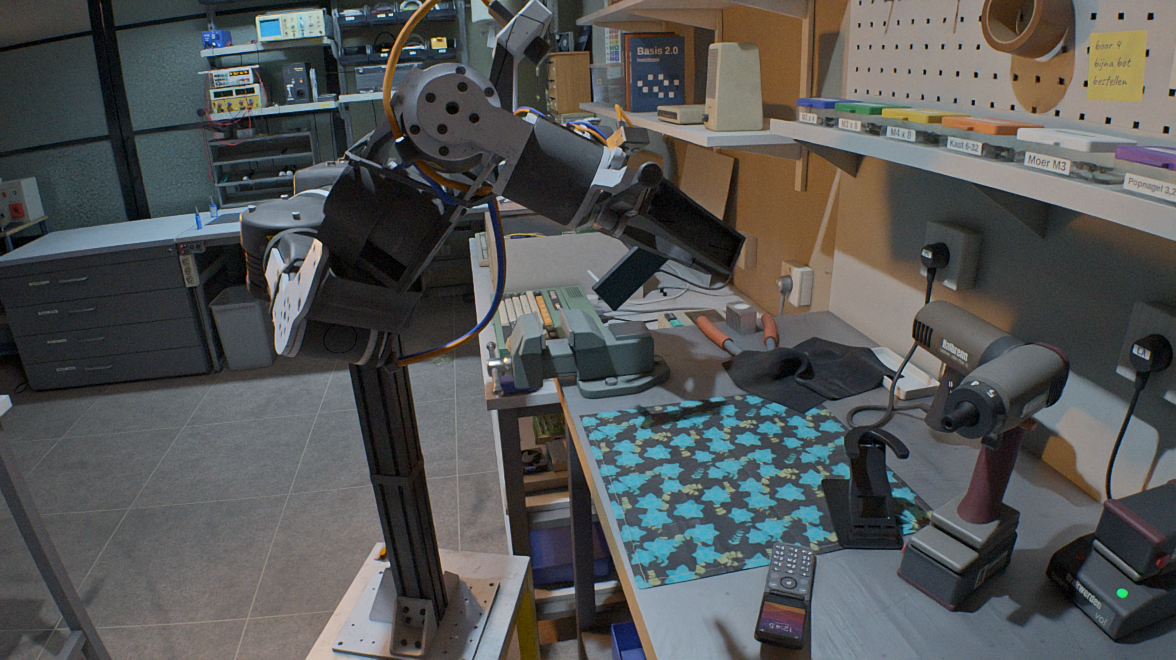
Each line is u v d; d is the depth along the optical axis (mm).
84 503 2165
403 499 975
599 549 1717
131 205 3562
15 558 1863
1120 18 609
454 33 3615
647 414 955
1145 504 538
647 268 851
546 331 1423
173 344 3071
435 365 3199
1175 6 531
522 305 1587
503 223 1999
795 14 1258
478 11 3208
